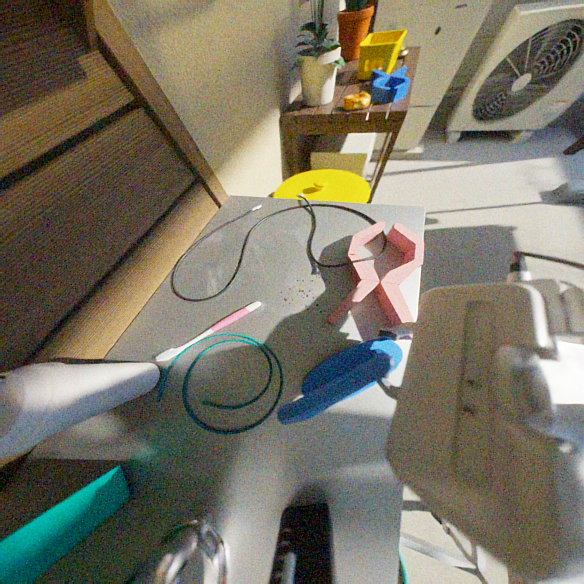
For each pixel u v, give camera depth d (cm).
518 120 146.0
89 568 16.6
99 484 17.3
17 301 18.3
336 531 16.0
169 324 27.5
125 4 21.4
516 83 127.6
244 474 18.5
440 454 9.5
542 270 102.7
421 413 11.3
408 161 163.6
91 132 21.8
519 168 143.3
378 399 20.2
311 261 30.0
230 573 15.5
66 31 16.5
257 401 21.4
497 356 9.5
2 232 16.4
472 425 9.4
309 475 17.9
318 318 25.3
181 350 24.9
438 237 121.2
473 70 142.2
